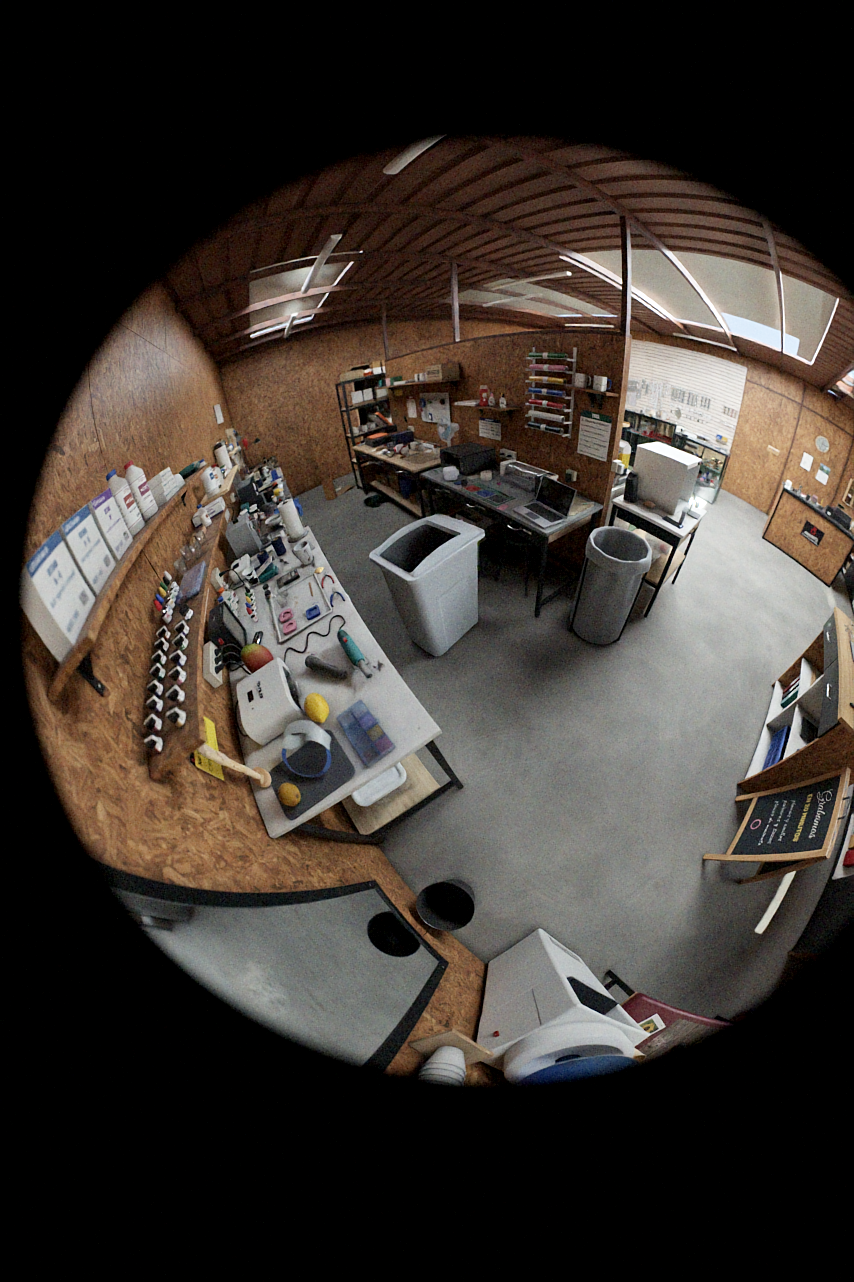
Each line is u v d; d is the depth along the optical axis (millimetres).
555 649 2017
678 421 4536
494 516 1994
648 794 1283
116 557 216
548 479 1778
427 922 699
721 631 2065
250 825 430
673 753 1431
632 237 664
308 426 3818
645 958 575
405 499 3366
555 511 1795
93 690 134
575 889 962
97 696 141
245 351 2081
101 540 164
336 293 1586
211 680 644
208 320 705
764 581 2544
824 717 713
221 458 1454
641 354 4136
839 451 2041
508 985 403
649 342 3814
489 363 1892
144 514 354
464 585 1836
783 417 2716
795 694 1293
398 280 1655
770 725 1322
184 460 858
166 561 581
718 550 2937
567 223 668
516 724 1645
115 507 208
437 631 1820
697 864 923
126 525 273
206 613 827
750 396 3025
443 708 1721
